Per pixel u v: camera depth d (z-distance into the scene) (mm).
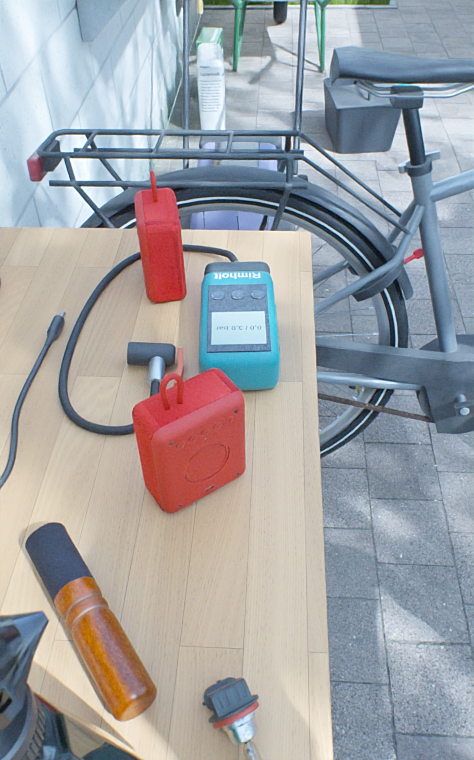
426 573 1386
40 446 567
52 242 792
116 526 509
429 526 1467
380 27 3878
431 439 1645
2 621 173
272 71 3411
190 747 398
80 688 423
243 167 1155
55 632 450
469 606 1333
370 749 1150
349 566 1400
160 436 450
